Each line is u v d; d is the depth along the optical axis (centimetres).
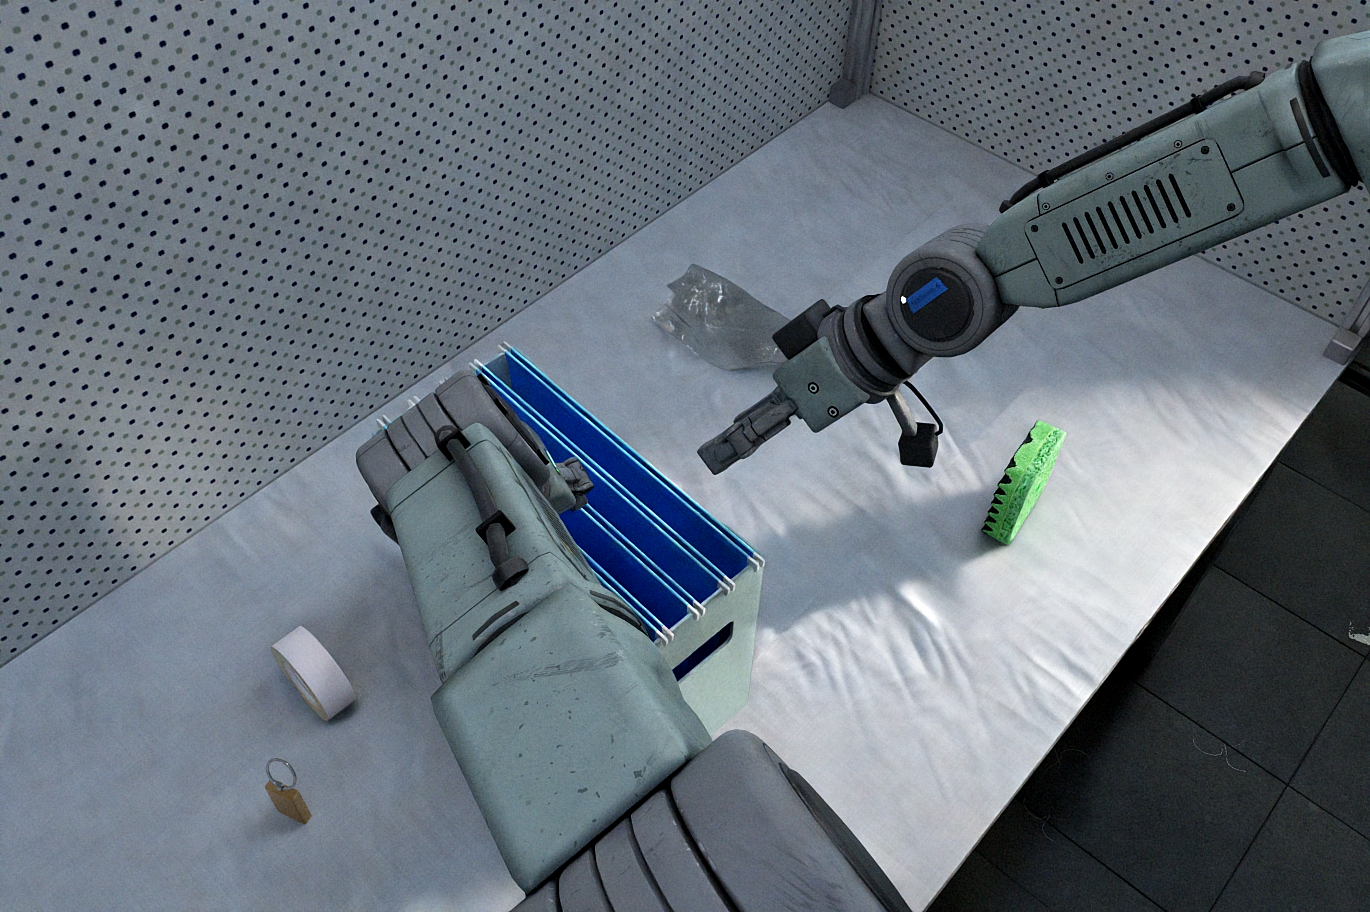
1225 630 199.5
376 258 120.2
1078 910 169.6
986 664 113.9
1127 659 195.6
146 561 118.8
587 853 32.3
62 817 102.9
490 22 114.6
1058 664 114.0
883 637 115.6
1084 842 175.9
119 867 100.2
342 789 104.9
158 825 102.6
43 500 105.2
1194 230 64.8
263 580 118.6
